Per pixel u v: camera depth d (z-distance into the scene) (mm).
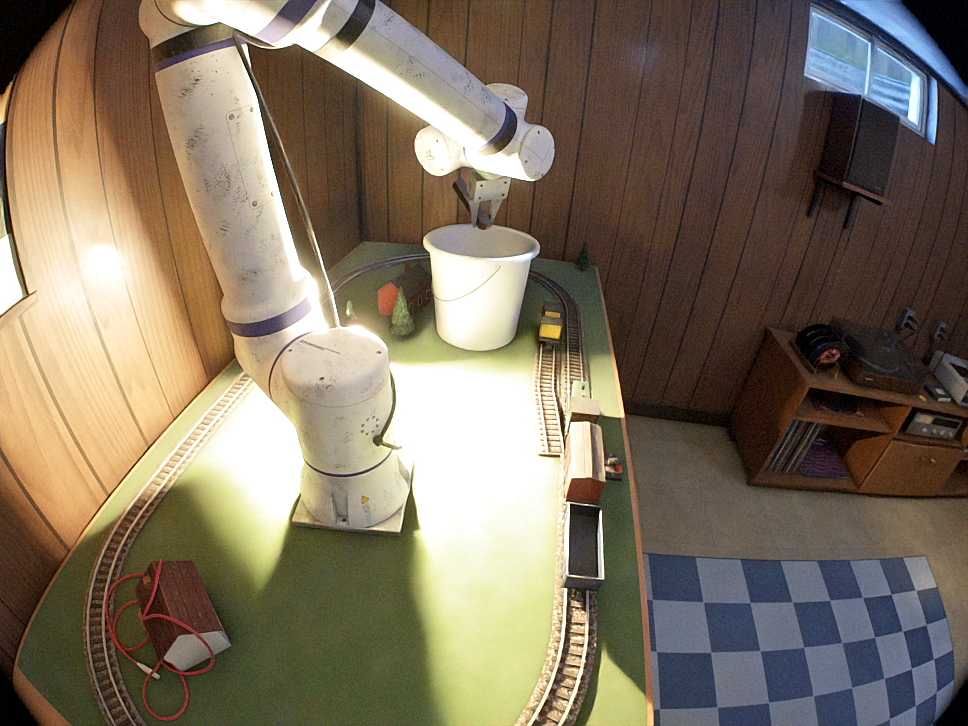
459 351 1201
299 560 662
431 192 1758
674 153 1521
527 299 1495
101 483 691
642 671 547
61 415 583
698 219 1652
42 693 328
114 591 539
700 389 2112
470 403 1025
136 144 641
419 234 1872
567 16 1287
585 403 886
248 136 483
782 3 1063
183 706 428
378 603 619
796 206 1529
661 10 1211
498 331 1174
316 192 1436
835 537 1606
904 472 1629
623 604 639
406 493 764
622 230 1736
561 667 550
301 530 710
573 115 1505
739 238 1661
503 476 851
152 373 828
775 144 1410
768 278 1732
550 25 1317
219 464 807
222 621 553
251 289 598
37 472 524
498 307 1122
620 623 612
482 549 715
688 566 1518
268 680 496
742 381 2047
